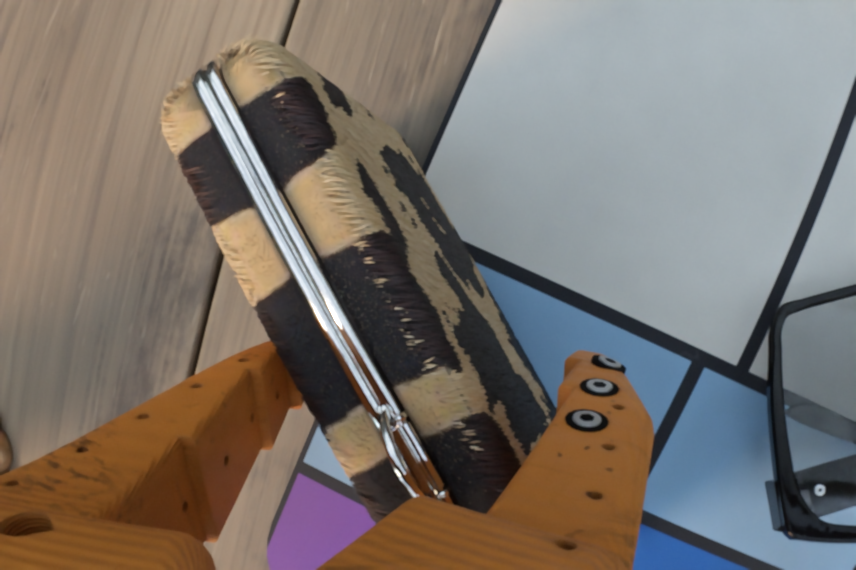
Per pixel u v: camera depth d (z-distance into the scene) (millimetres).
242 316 193
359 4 182
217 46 190
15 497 62
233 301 193
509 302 175
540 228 173
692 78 163
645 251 168
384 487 90
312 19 184
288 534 190
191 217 194
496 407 97
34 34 201
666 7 163
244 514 196
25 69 202
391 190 110
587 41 168
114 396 202
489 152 174
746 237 163
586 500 66
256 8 187
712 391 167
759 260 163
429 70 179
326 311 90
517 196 173
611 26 166
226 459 89
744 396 165
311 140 90
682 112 164
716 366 166
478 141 174
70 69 199
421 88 180
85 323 203
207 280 194
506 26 171
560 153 171
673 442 169
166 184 195
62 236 202
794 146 160
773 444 144
